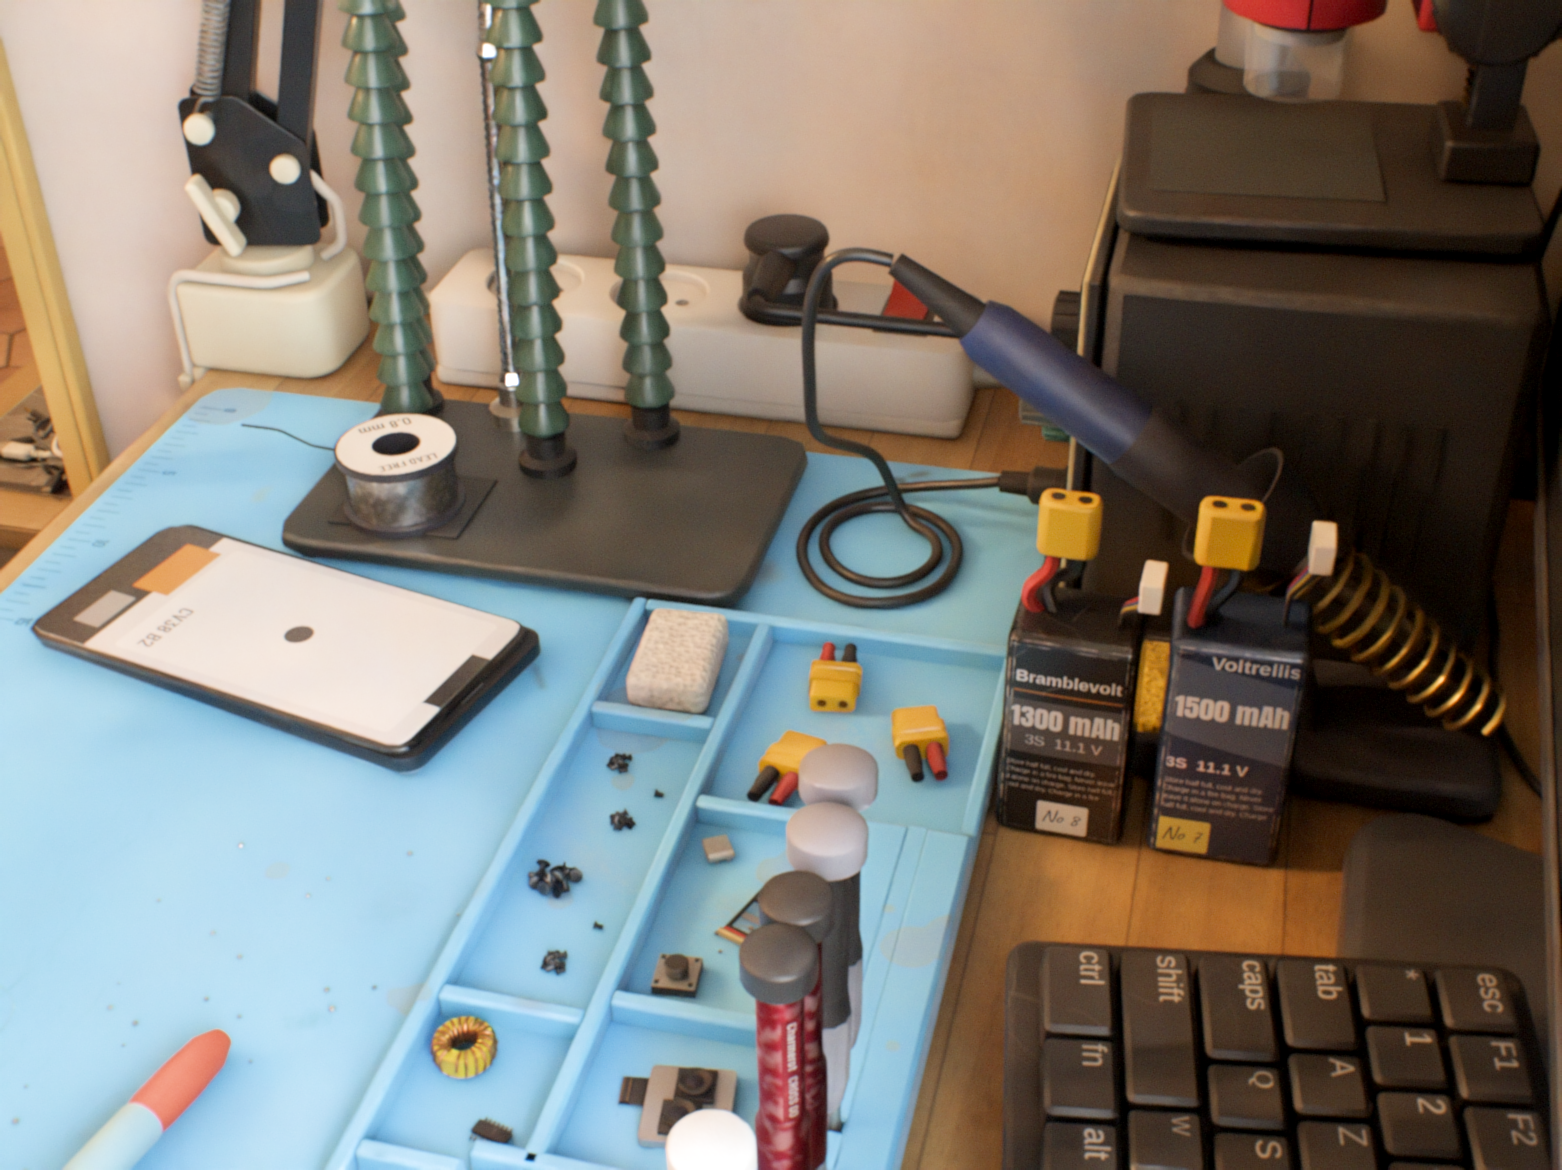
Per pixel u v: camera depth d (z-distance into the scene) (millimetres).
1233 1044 448
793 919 366
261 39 810
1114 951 482
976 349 536
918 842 538
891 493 684
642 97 652
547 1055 492
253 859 554
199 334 799
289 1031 500
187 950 525
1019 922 534
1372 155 602
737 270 817
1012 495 711
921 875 526
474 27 782
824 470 728
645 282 691
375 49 644
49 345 914
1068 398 536
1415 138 614
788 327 747
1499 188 580
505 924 531
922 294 535
